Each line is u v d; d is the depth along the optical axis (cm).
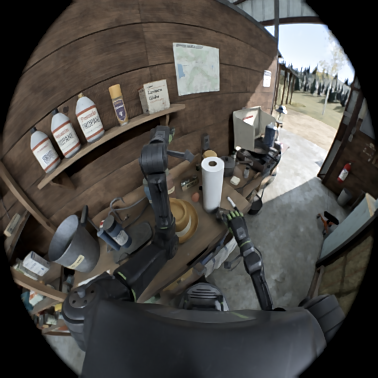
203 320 11.0
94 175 56.8
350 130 78.3
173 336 7.3
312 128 397.8
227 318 11.8
